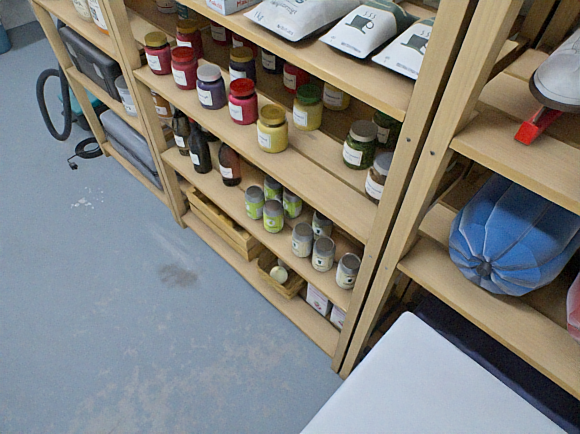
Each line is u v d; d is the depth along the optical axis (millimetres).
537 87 523
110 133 2030
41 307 1702
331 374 1534
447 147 587
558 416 1130
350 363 1364
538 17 755
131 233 1944
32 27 3184
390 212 760
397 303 1679
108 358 1569
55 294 1740
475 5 475
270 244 1303
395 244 805
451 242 764
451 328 1286
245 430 1414
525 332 747
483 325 758
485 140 568
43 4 1537
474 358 1227
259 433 1408
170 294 1741
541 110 530
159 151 1559
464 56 493
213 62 1319
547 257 661
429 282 811
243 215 1378
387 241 859
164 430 1413
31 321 1663
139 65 1293
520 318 764
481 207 714
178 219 1920
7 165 2229
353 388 692
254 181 1479
